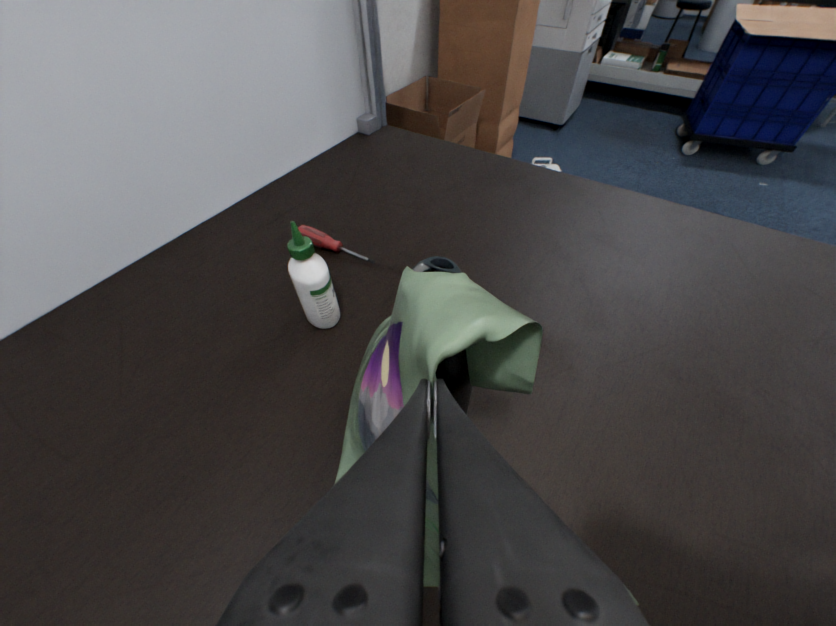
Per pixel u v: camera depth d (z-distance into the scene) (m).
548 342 0.510
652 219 0.697
